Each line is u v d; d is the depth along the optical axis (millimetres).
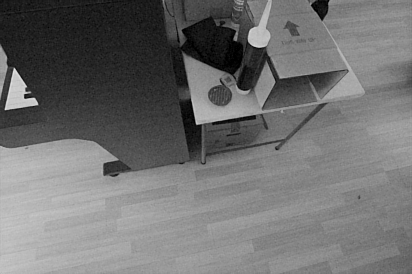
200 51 708
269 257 1119
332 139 1412
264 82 562
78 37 365
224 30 638
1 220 1151
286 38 546
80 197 1214
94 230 1147
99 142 775
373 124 1469
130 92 540
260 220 1193
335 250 1140
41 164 1285
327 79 598
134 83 511
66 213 1177
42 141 679
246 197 1243
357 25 1883
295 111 1492
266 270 1094
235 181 1280
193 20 785
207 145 1282
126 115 640
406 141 1423
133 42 400
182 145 986
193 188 1256
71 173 1268
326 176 1307
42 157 1303
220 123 1103
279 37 546
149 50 426
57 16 324
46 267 1069
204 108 636
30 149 1321
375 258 1129
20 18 315
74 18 333
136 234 1146
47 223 1153
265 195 1251
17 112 626
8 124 572
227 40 645
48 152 1317
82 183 1247
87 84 479
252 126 1118
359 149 1388
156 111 655
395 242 1164
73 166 1286
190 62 706
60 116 572
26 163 1284
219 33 647
